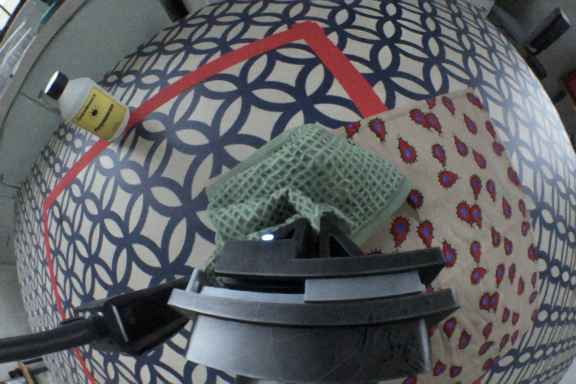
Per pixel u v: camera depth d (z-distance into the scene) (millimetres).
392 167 152
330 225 113
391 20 220
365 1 236
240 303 60
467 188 159
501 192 150
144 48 283
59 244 221
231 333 55
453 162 167
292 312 55
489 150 162
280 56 222
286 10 247
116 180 220
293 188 135
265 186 150
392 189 146
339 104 198
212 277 170
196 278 76
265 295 69
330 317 52
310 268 66
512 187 147
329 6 239
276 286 74
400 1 231
